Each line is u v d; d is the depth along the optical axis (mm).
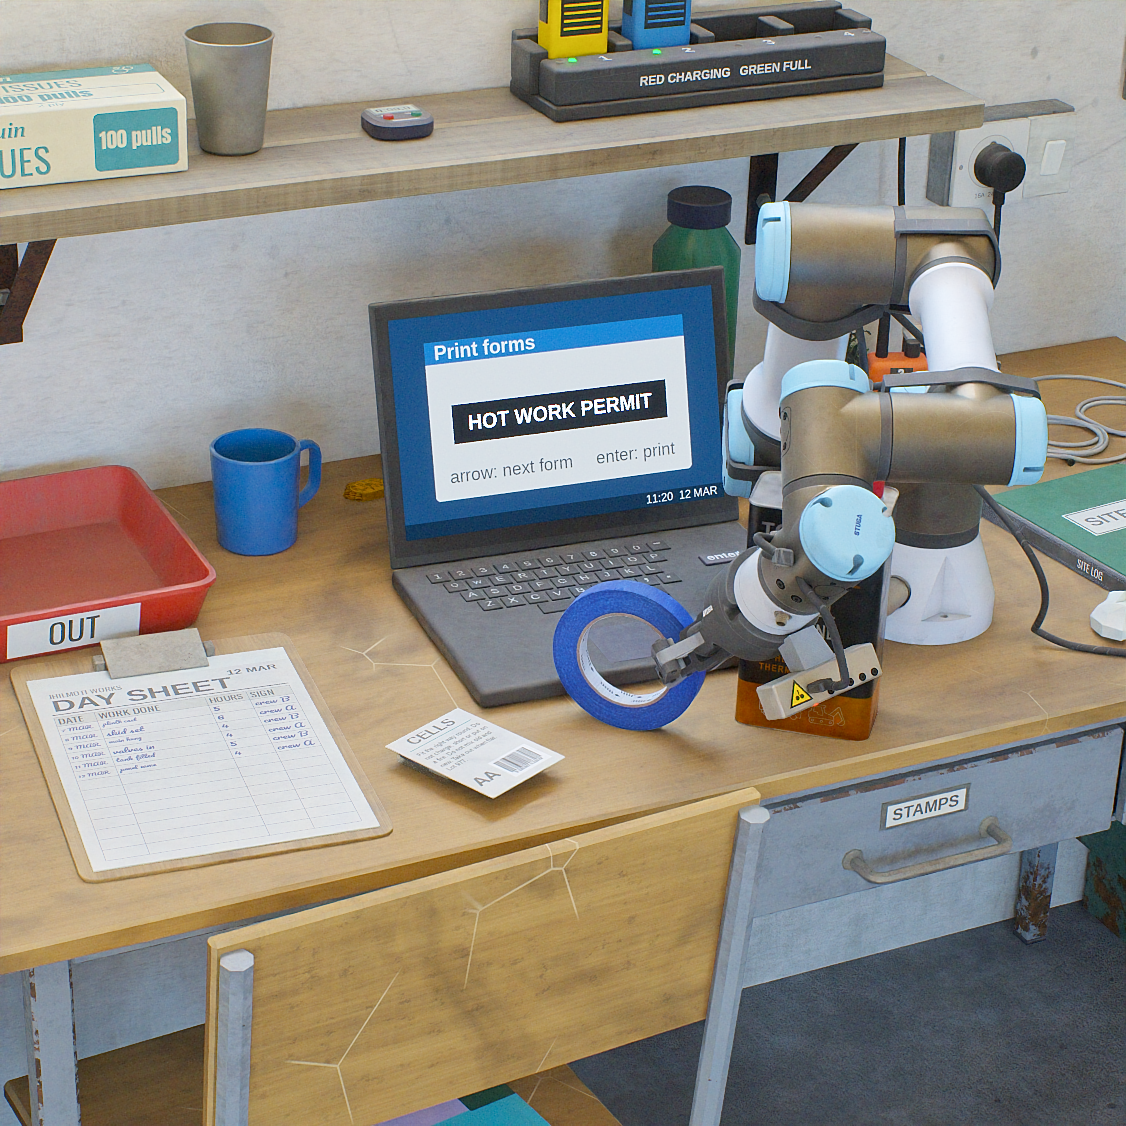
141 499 2341
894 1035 2987
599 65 2337
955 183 2662
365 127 2291
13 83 2181
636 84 2358
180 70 2305
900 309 2025
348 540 2371
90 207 2110
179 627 2199
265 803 1956
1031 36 2684
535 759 1999
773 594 1843
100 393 2399
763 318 2683
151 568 2300
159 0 2271
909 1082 2911
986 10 2647
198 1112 2113
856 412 1825
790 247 1969
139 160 2165
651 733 2075
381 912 1683
